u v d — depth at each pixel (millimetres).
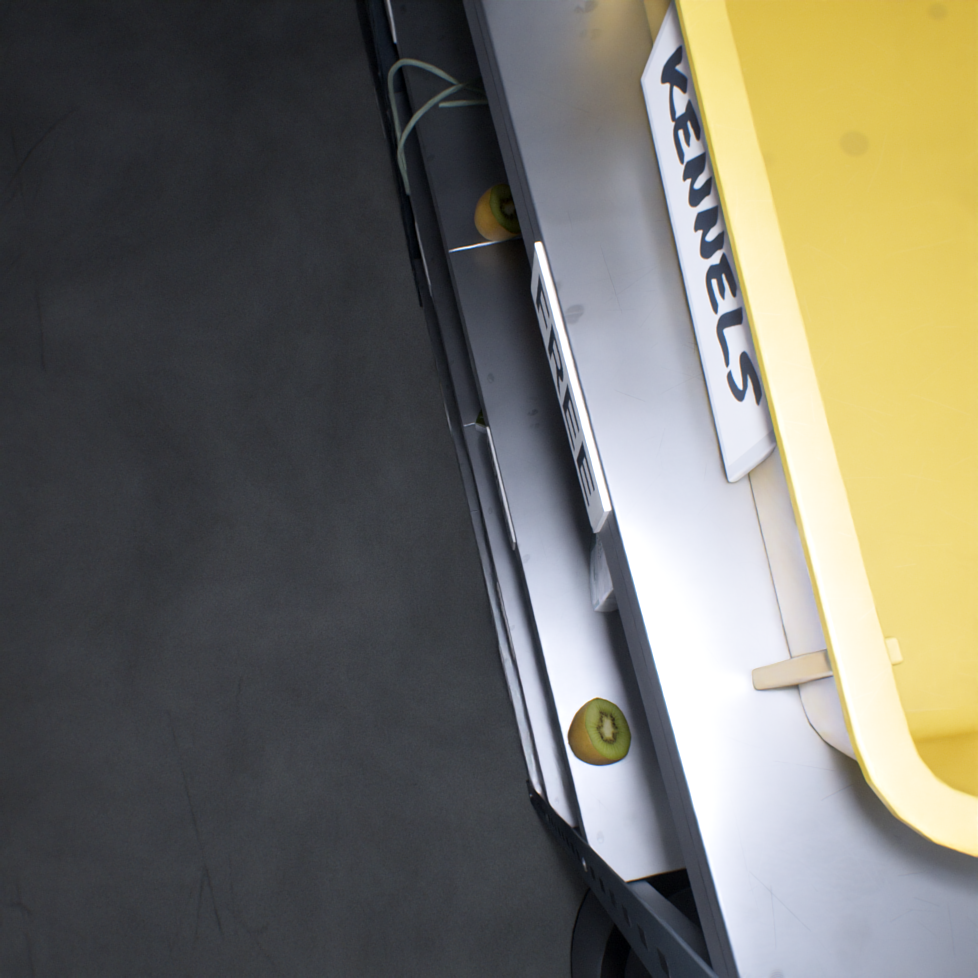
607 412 285
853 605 190
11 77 1933
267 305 1806
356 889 1540
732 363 252
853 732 185
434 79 784
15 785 1584
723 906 250
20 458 1729
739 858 253
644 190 305
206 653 1638
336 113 1913
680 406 286
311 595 1663
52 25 1964
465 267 741
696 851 263
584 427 287
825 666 205
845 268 292
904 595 266
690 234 271
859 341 286
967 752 228
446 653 1637
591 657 663
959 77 309
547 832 1562
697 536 275
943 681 260
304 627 1649
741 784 258
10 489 1714
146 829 1565
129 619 1653
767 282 208
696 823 256
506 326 728
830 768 259
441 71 775
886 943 248
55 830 1565
